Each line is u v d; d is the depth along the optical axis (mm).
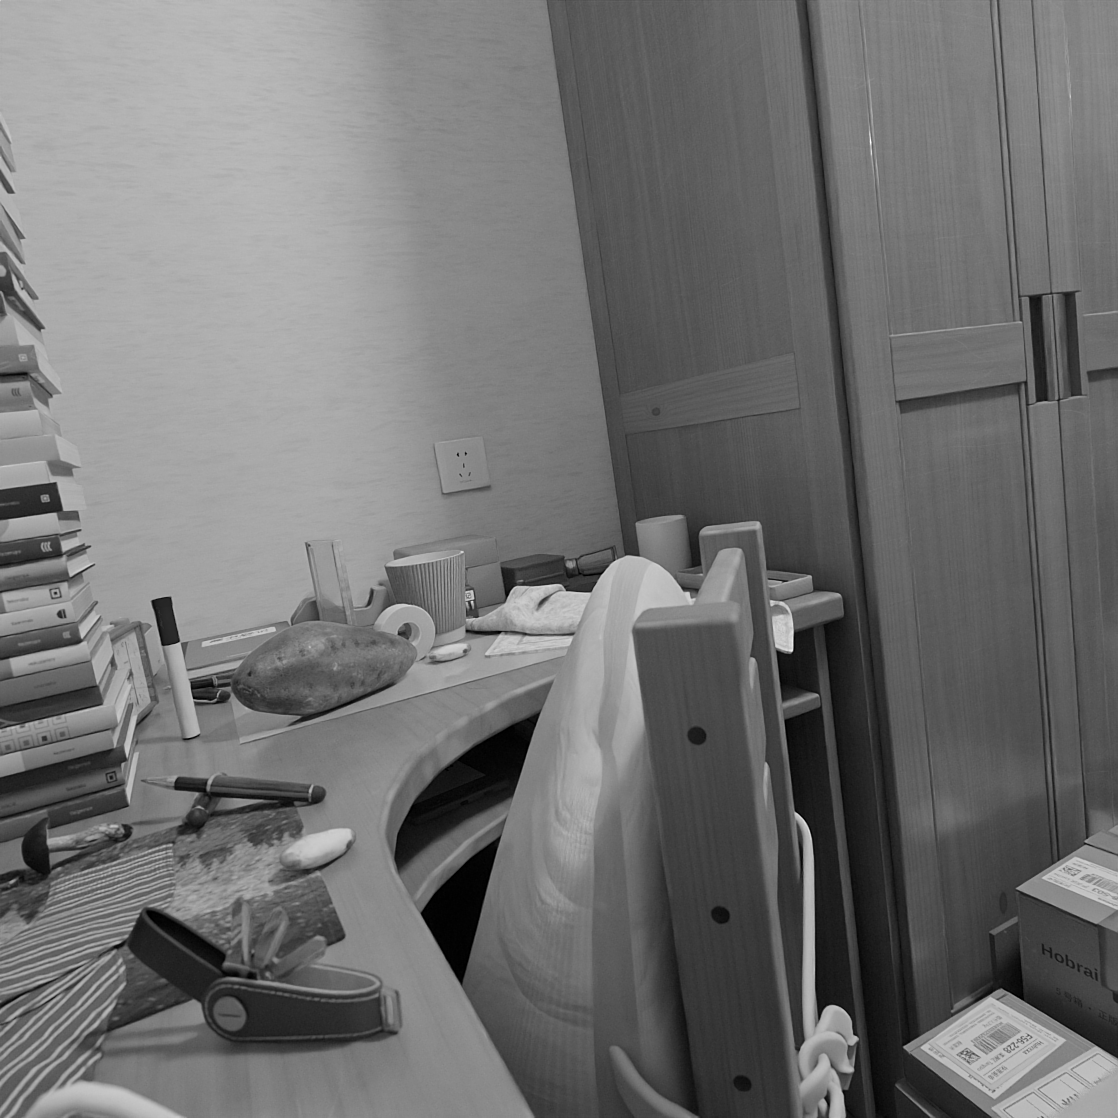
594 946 424
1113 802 1213
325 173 1237
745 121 1000
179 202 1153
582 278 1434
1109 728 1198
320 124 1230
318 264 1239
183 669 775
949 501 1022
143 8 1122
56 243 1093
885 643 976
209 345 1180
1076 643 1140
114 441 1135
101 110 1107
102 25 1102
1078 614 1138
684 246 1159
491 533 1386
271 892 458
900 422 972
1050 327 1077
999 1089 881
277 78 1200
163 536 1168
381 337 1287
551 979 430
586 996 420
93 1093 188
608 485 1479
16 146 1068
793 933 713
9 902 493
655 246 1223
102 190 1112
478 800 852
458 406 1348
